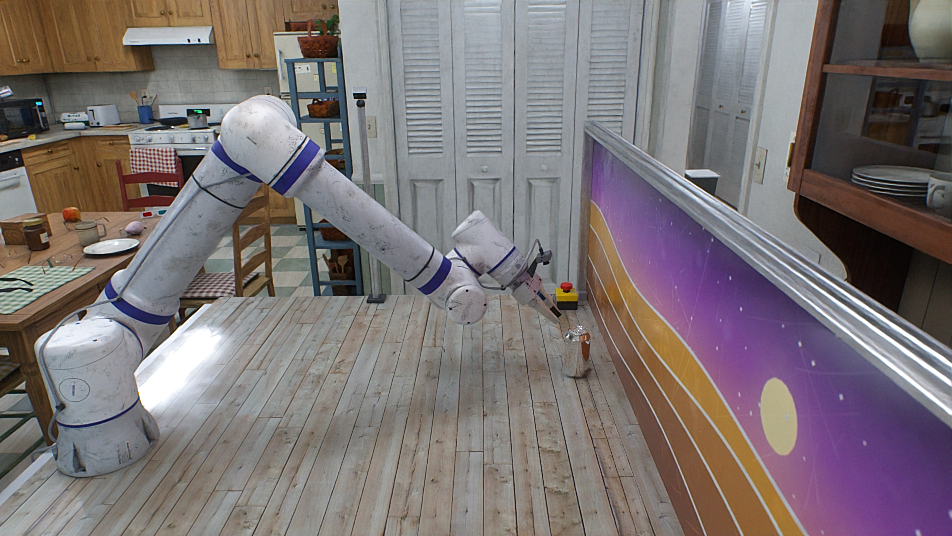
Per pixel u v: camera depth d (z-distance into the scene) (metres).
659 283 1.202
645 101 3.125
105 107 5.533
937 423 0.465
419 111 3.197
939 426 0.463
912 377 0.456
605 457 1.270
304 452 1.306
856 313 0.522
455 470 1.240
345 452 1.303
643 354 1.330
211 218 1.319
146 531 1.098
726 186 6.127
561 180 3.307
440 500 1.159
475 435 1.351
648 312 1.285
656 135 3.196
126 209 3.528
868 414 0.549
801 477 0.668
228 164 1.286
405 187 3.341
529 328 1.859
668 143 3.102
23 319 1.920
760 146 2.002
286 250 4.955
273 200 5.519
